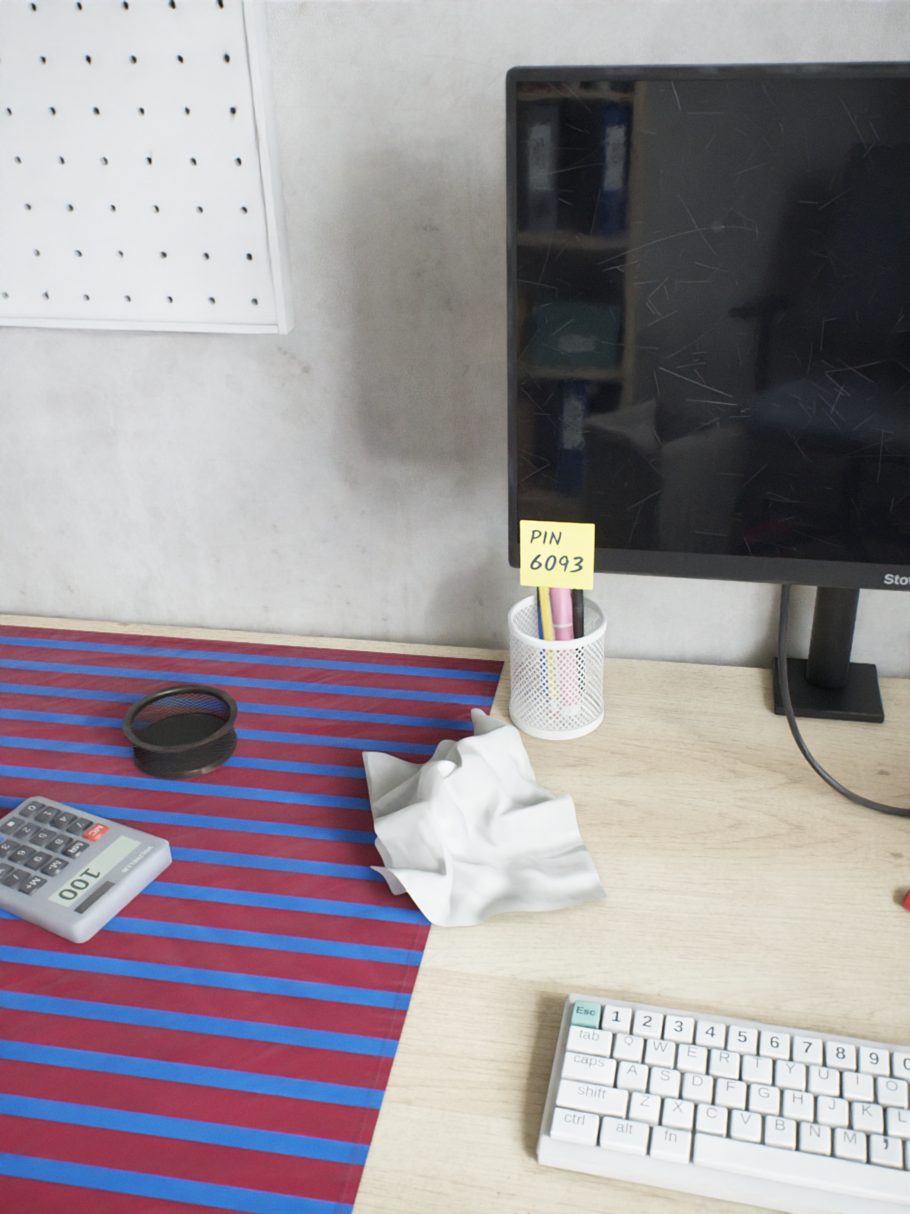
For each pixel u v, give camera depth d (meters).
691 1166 0.721
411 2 0.968
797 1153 0.716
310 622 1.273
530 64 0.975
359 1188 0.729
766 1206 0.708
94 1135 0.764
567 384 0.828
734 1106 0.743
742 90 0.730
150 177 1.047
